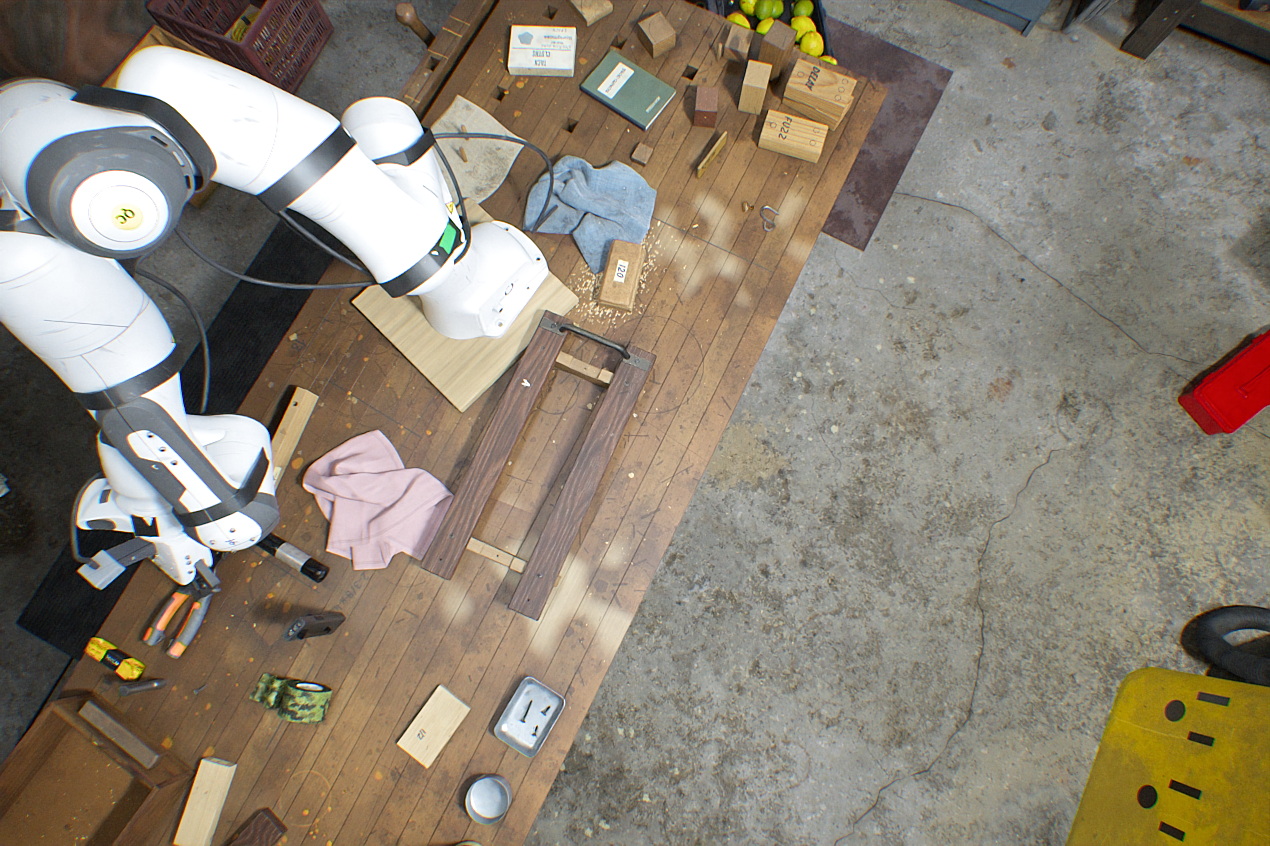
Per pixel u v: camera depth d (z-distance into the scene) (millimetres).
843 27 2359
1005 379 2104
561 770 1872
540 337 1148
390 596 1111
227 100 633
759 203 1256
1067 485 2037
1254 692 136
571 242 1239
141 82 597
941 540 2003
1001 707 1908
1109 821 152
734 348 1199
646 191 1258
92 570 882
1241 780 128
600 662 1091
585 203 1213
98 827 1030
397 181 801
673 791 1862
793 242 1240
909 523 2013
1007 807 1855
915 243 2196
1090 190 2237
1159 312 2151
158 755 995
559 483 1149
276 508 857
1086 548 1999
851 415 2079
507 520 1136
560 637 1099
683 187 1262
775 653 1937
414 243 805
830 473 2043
